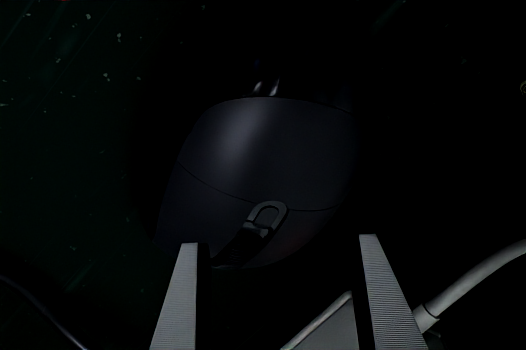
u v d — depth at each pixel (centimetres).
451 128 27.3
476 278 30.0
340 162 23.4
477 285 32.6
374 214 29.6
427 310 31.1
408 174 28.5
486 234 30.8
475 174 28.8
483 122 27.3
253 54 22.4
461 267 31.8
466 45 25.3
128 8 23.4
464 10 24.5
